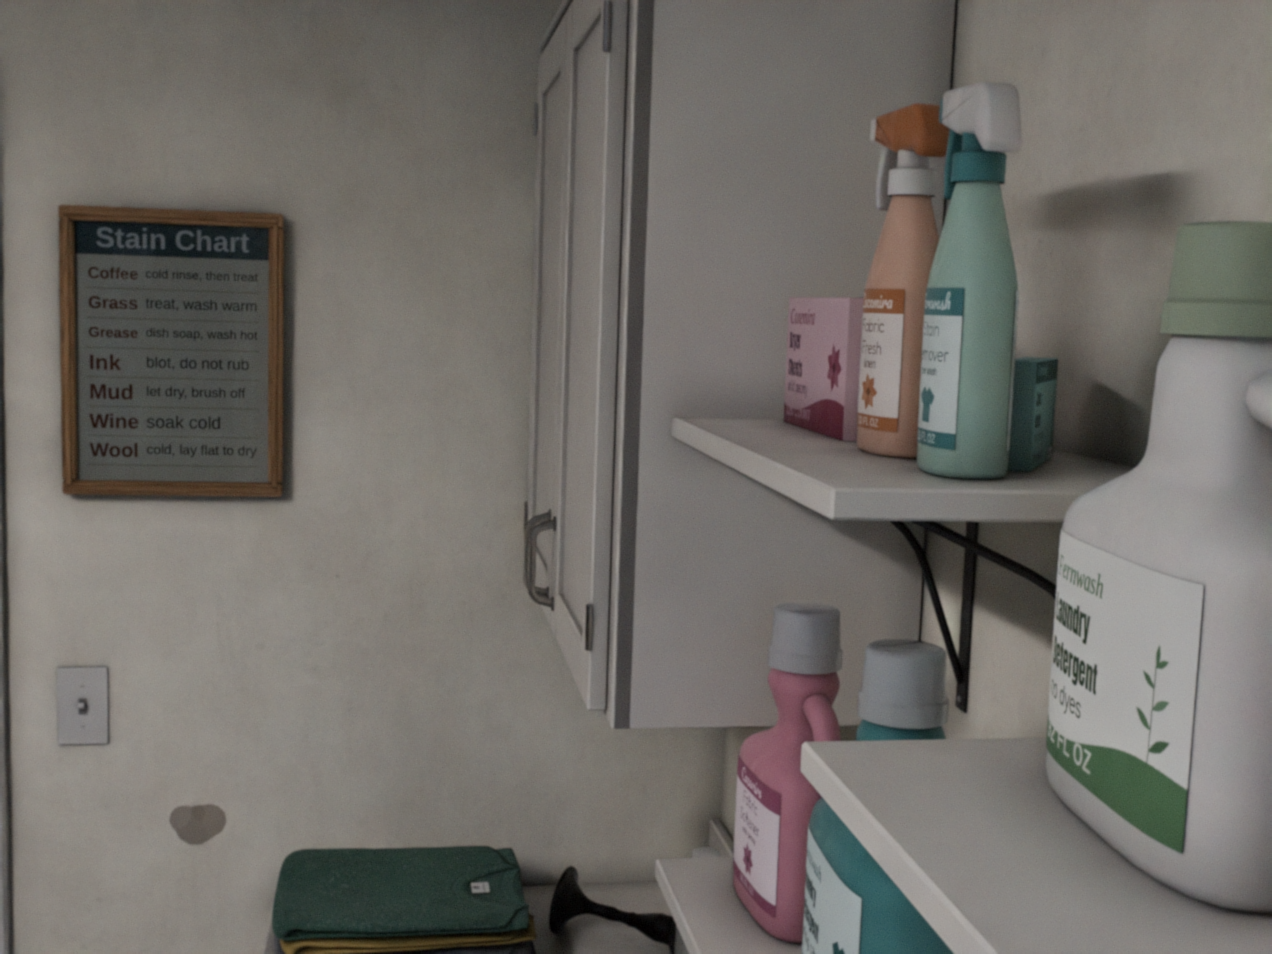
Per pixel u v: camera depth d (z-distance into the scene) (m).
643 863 2.242
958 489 0.843
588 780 2.212
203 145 2.014
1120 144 1.029
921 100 1.340
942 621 1.284
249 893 2.150
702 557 1.360
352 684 2.137
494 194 2.085
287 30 2.013
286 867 2.012
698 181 1.317
